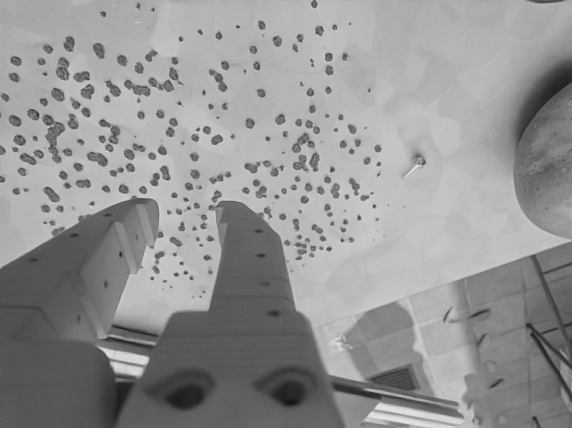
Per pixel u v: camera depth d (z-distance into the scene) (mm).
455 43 173
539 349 1690
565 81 189
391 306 1418
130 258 93
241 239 85
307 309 269
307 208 219
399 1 161
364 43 169
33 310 62
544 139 174
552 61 183
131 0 151
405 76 180
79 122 177
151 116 179
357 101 185
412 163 208
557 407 2040
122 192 201
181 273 238
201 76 171
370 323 1464
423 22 167
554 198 170
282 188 209
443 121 195
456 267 259
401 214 228
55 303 67
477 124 198
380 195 219
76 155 186
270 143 193
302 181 208
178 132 185
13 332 57
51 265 72
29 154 183
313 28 164
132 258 93
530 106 195
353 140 197
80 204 202
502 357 1697
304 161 201
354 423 323
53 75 164
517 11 168
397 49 172
